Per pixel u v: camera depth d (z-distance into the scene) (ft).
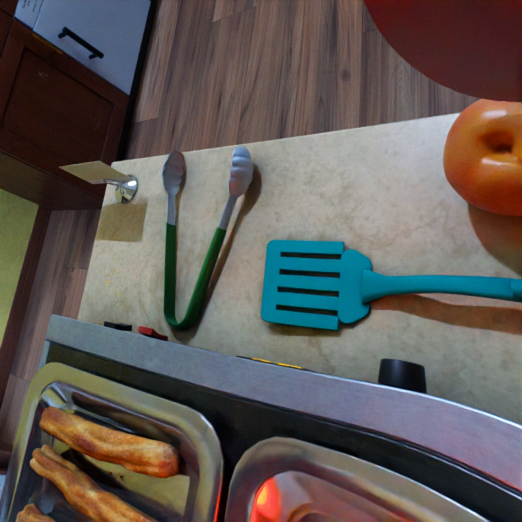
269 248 1.510
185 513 1.210
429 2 0.214
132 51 6.917
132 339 1.579
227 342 1.536
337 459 0.967
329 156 1.526
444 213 1.218
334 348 1.294
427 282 1.126
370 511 0.916
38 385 1.722
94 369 1.647
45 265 7.208
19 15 5.750
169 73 6.810
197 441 1.211
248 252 1.604
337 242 1.384
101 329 1.696
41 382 1.717
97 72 6.438
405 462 0.940
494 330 1.061
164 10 7.488
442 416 0.928
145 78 7.172
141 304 1.851
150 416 1.341
